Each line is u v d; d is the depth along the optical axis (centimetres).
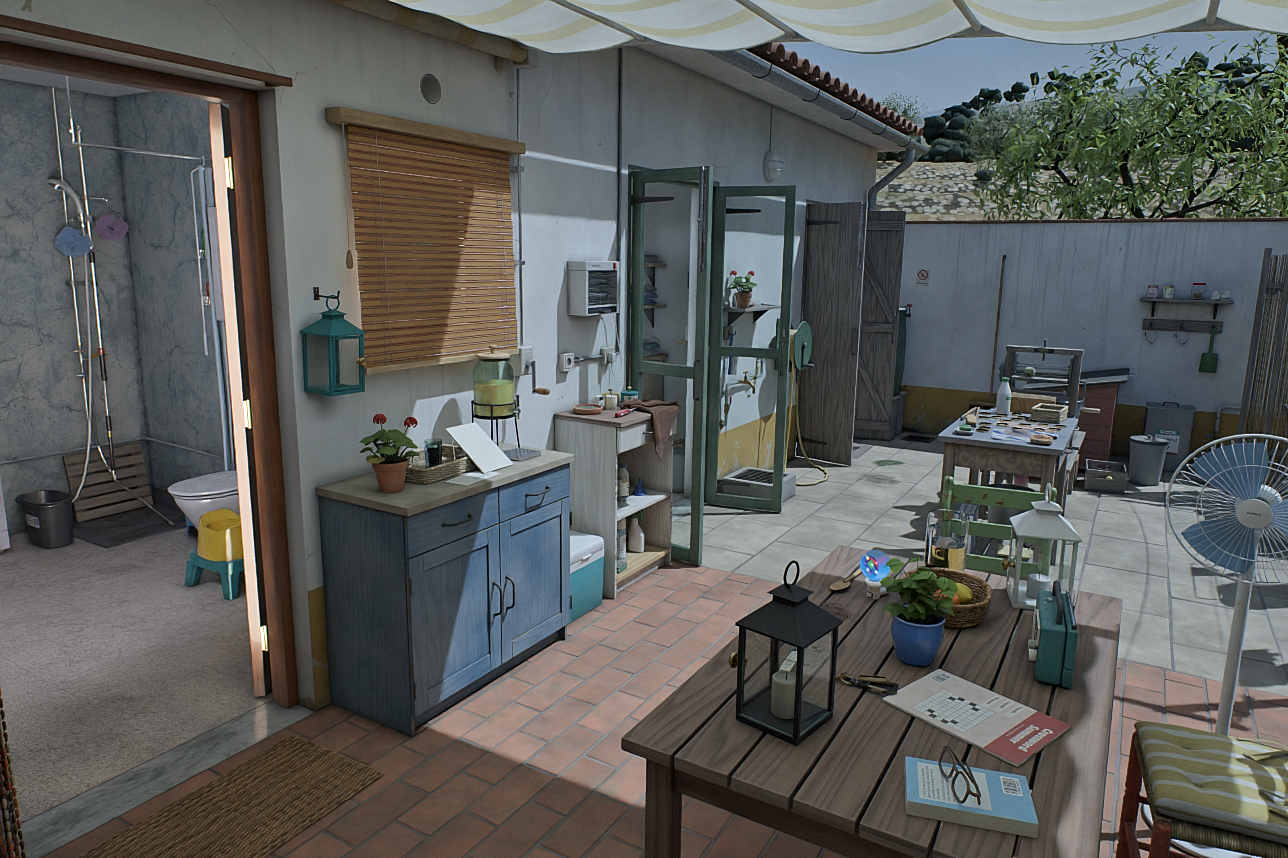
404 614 278.8
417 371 327.2
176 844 232.7
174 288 503.2
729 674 182.5
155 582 417.2
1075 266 724.5
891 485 621.6
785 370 529.8
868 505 569.6
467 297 338.2
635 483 454.8
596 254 423.4
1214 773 187.4
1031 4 199.8
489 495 305.0
